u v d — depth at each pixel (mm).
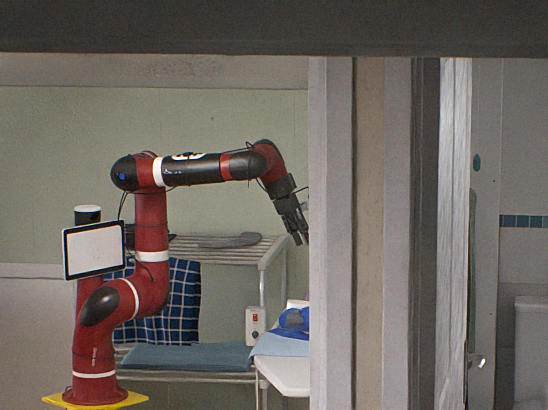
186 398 6592
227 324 6491
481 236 6017
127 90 6282
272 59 6110
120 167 4870
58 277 6499
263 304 5822
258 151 4804
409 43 1884
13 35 1929
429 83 3397
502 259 6196
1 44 1947
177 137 6311
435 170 3444
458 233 4101
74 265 4959
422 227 3480
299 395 4614
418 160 3359
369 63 3292
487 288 6067
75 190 6409
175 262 5811
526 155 6089
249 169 4777
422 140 3431
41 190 6424
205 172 4797
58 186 6412
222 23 1899
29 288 6524
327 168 3343
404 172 3329
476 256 6039
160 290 5105
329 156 3336
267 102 6238
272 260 5927
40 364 6605
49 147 6374
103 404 5066
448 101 3644
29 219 6461
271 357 4940
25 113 6348
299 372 4771
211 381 5922
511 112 6053
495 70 5851
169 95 6270
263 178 4905
